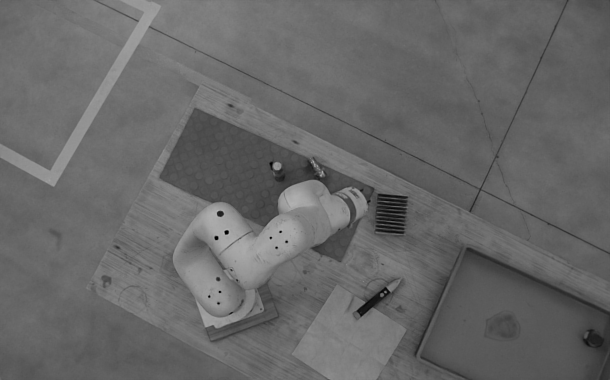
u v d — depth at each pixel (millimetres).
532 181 2355
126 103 2430
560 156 2371
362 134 2396
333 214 1200
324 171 1481
